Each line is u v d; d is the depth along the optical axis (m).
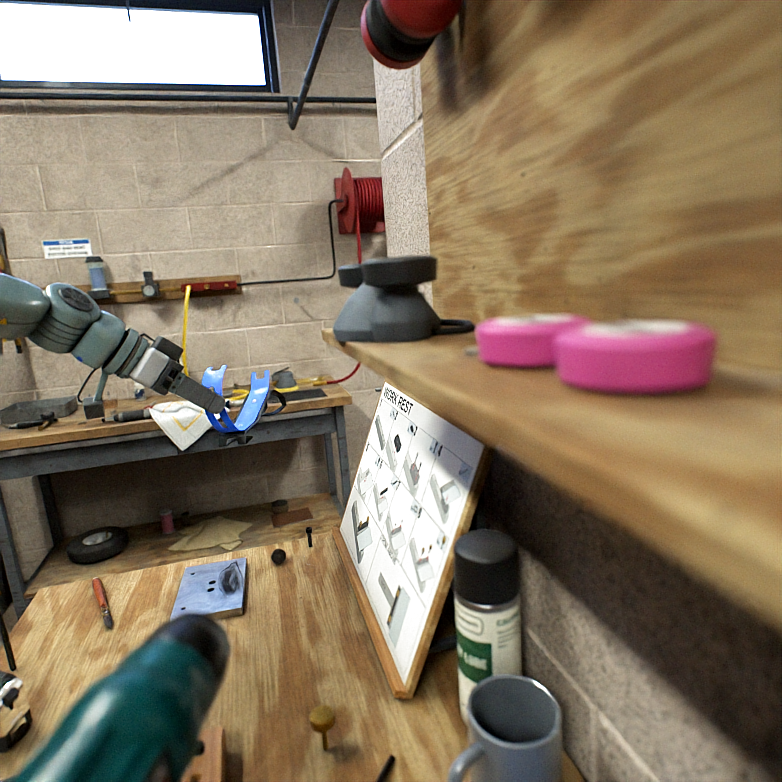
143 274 2.504
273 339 2.797
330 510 2.743
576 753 0.530
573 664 0.514
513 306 0.515
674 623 0.374
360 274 0.583
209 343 2.715
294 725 0.583
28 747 0.580
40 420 2.198
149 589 0.874
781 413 0.195
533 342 0.304
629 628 0.423
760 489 0.134
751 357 0.278
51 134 2.371
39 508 2.644
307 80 1.948
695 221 0.301
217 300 2.687
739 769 0.334
